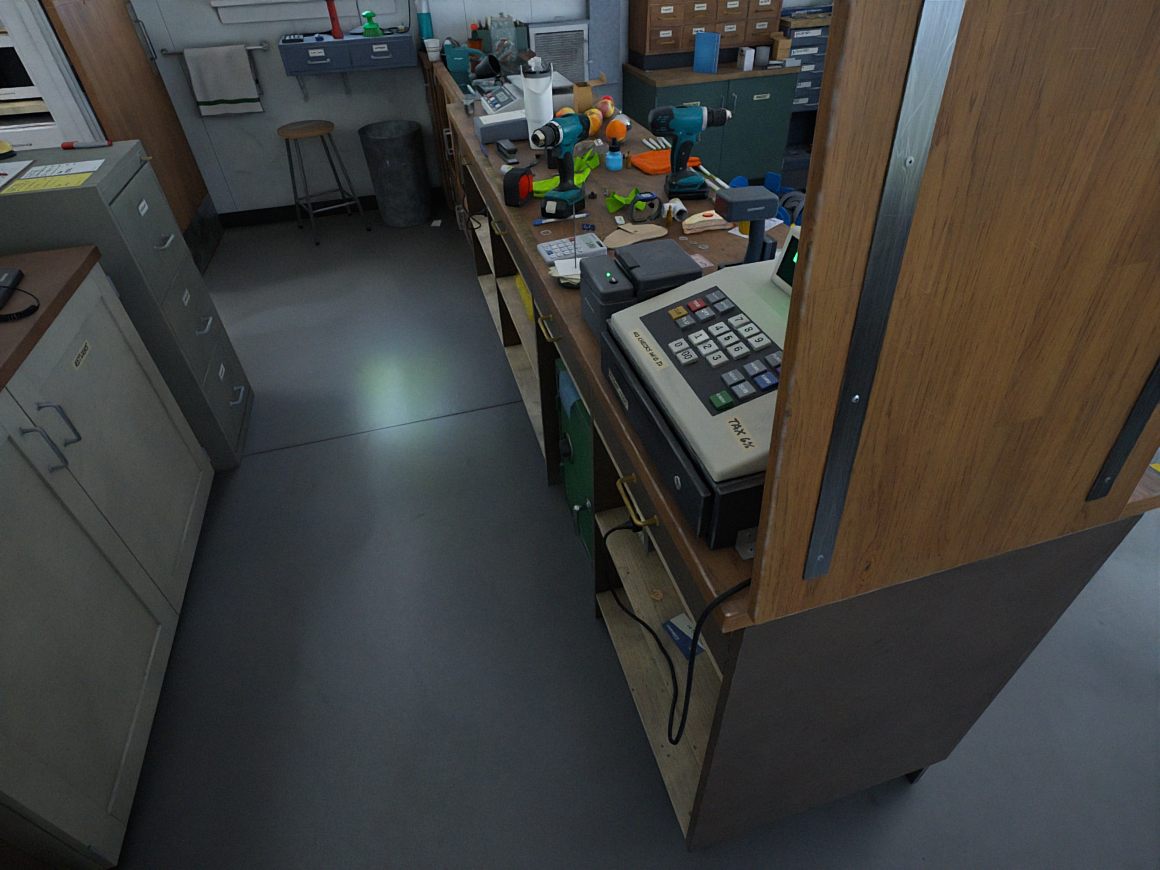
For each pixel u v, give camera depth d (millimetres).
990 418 601
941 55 395
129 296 1808
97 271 1628
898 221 451
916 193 443
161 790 1423
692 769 1310
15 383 1230
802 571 647
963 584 817
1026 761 1413
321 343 2911
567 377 1686
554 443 2022
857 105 400
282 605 1795
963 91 415
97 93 2690
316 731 1512
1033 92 430
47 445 1286
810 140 4759
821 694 911
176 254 2073
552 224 1589
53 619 1213
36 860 1060
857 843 1299
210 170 3839
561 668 1617
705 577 735
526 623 1723
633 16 3887
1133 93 453
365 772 1436
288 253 3722
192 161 3652
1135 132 472
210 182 3877
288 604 1797
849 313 486
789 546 619
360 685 1599
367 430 2401
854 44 379
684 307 940
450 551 1927
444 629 1716
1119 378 624
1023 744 1441
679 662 1157
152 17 3343
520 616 1740
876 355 514
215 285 3417
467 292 3263
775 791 1130
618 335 964
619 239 1471
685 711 854
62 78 2612
